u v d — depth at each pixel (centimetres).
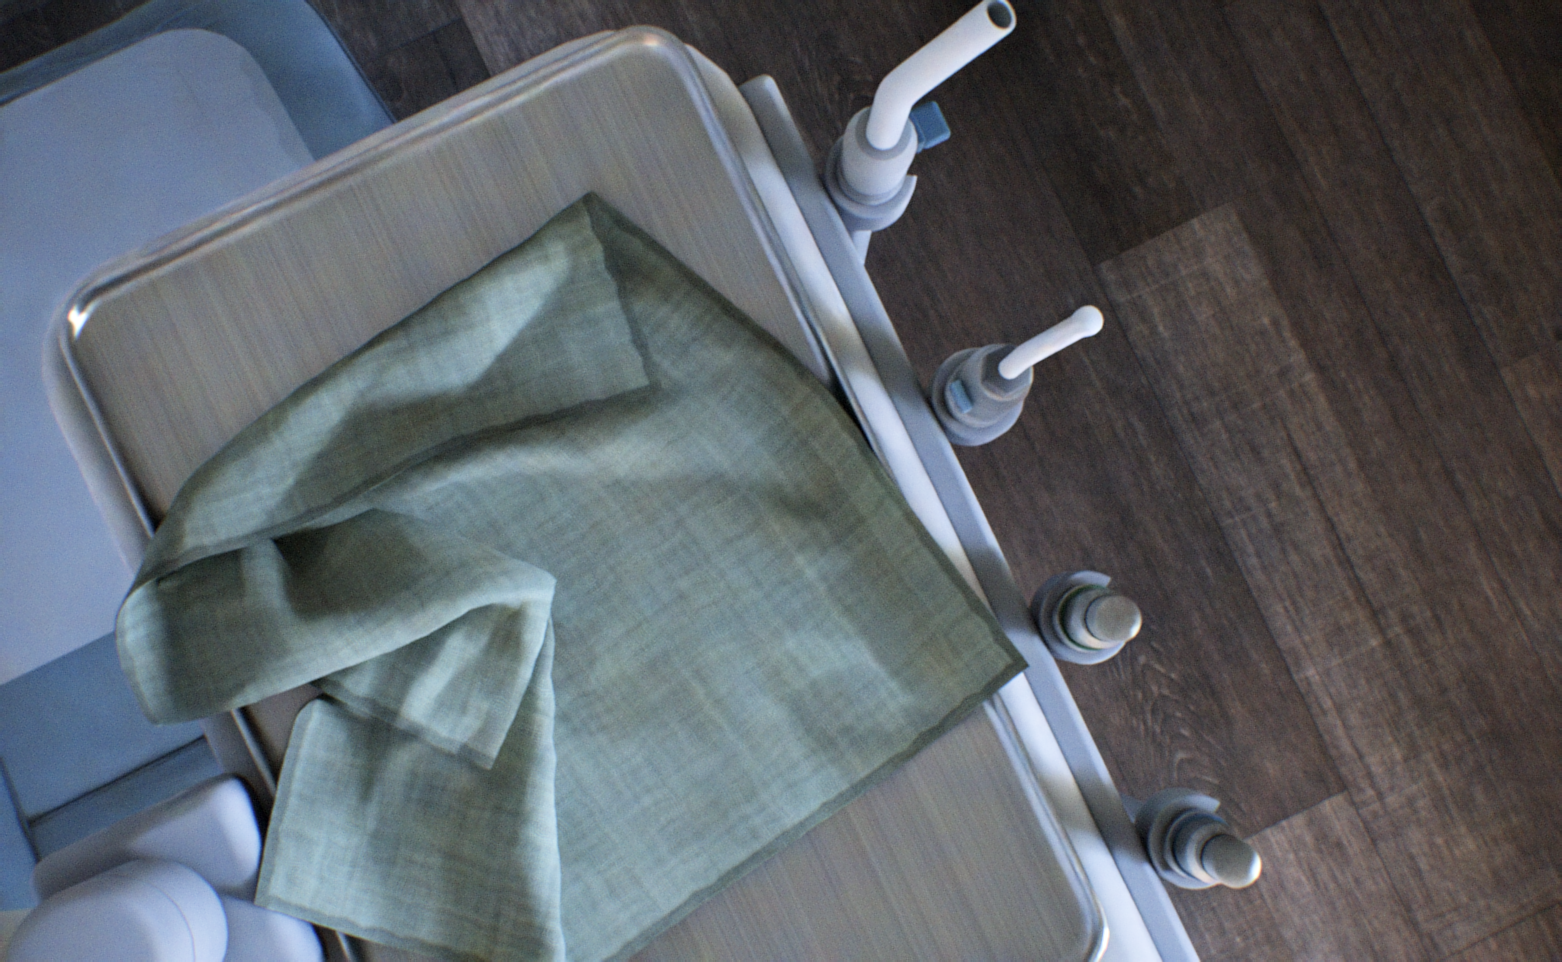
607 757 84.0
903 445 85.3
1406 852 184.3
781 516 84.3
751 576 84.3
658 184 84.9
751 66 186.2
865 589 84.3
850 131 80.0
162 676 82.9
